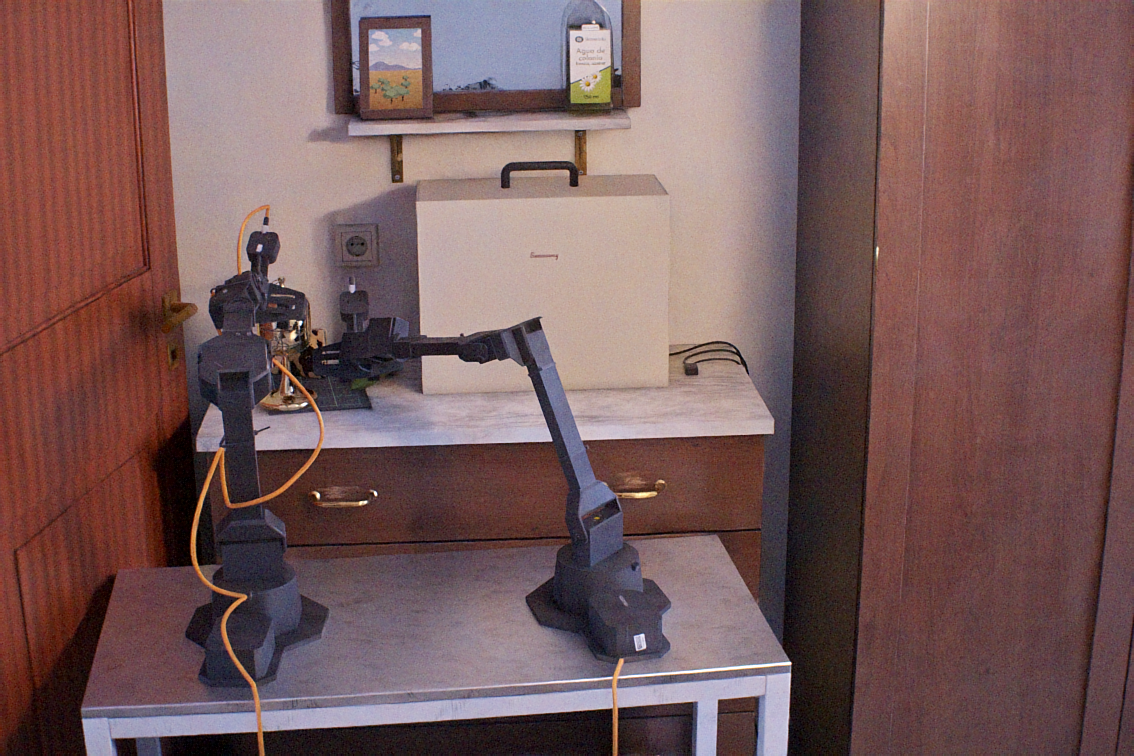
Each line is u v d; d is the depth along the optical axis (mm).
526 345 2439
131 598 2540
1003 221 2568
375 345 2620
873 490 2678
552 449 2764
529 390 2923
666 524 2817
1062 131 2532
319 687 2265
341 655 2359
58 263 2431
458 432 2732
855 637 2770
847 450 2793
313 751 2900
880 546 2708
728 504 2814
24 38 2283
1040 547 2739
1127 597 2772
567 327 2895
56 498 2469
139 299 2707
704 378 2985
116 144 2599
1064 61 2499
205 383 2225
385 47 2956
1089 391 2663
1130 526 2732
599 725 2922
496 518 2793
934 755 2844
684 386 2941
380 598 2543
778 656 2341
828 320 2911
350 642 2399
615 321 2898
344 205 3090
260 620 2344
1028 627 2783
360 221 3101
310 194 3079
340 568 2652
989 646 2788
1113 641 2795
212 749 3088
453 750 2917
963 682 2805
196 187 3060
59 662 2480
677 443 2776
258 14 2975
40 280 2379
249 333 2313
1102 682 2818
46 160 2375
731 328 3211
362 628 2443
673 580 2597
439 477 2765
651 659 2339
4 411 2283
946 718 2823
